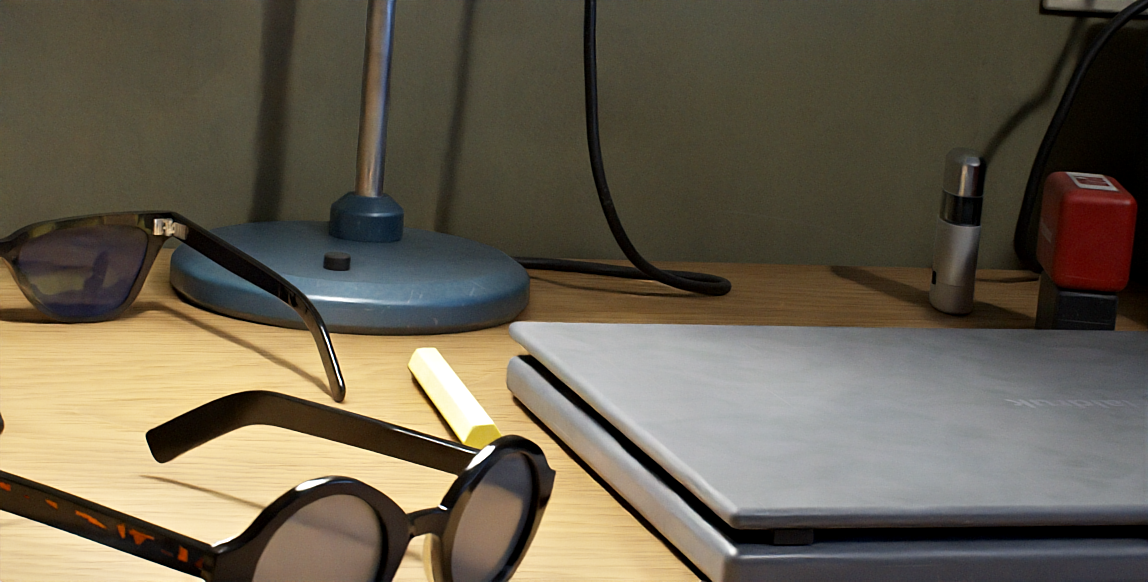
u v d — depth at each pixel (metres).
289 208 1.163
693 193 1.215
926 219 1.251
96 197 1.138
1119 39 1.259
